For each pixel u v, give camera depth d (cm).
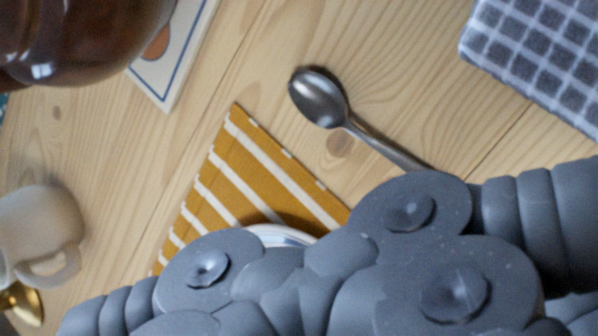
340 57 36.4
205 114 43.8
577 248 6.6
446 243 6.8
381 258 7.1
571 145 30.0
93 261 58.2
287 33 38.0
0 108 60.4
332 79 37.1
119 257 55.3
